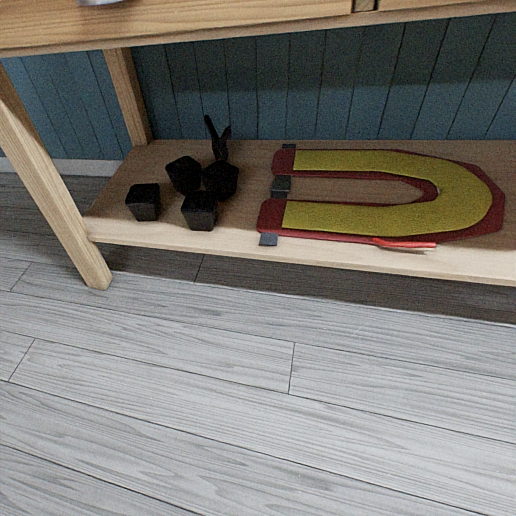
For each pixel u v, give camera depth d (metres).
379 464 0.721
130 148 1.486
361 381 0.839
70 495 0.774
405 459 0.720
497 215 0.822
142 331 1.036
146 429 0.844
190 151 1.257
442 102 1.029
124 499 0.753
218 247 0.911
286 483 0.725
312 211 0.916
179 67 1.173
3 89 0.709
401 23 0.922
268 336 0.958
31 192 0.887
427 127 1.091
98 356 1.002
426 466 0.706
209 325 1.012
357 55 1.002
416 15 0.420
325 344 0.916
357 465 0.726
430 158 0.987
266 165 1.123
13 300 1.206
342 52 1.007
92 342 1.038
